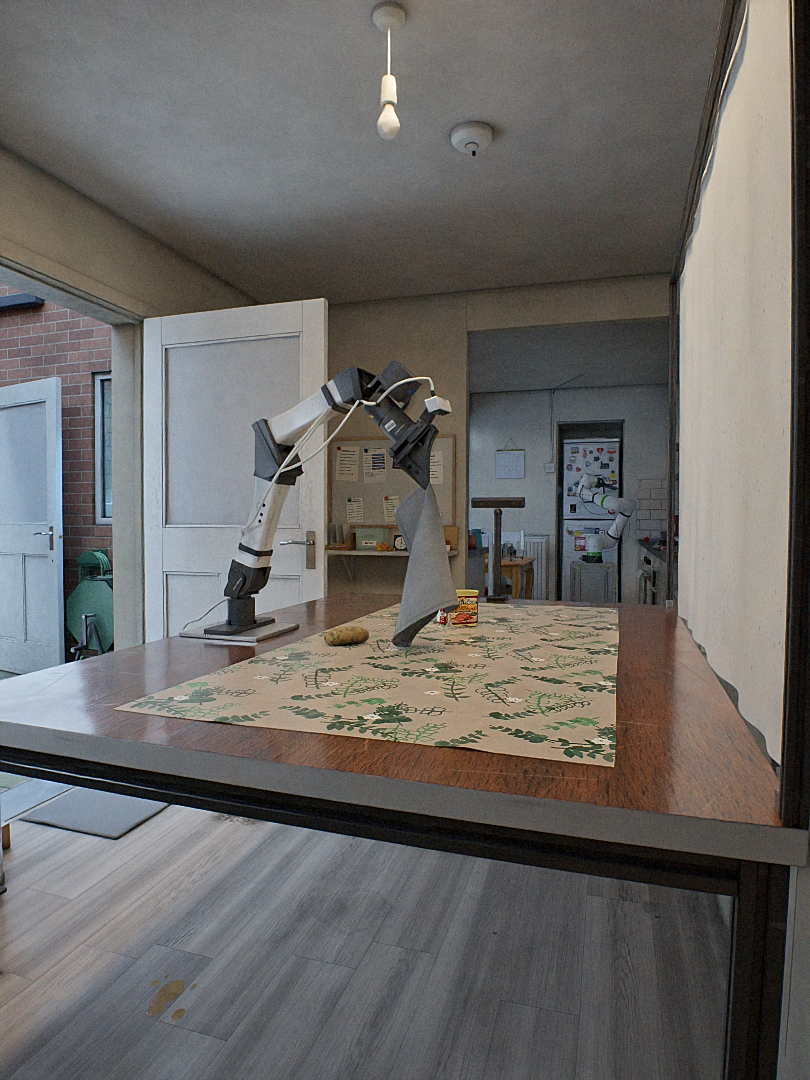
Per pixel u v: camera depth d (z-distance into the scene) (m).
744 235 0.930
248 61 1.850
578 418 6.544
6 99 1.996
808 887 1.028
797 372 0.523
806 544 0.528
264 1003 1.454
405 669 1.113
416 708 0.884
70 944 1.645
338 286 3.716
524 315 3.697
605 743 0.744
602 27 1.706
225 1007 1.439
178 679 1.038
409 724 0.815
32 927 1.710
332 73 1.905
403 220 2.881
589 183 2.540
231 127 2.176
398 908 1.831
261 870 2.028
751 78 0.818
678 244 1.636
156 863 2.059
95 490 4.467
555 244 3.122
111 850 2.134
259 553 1.424
